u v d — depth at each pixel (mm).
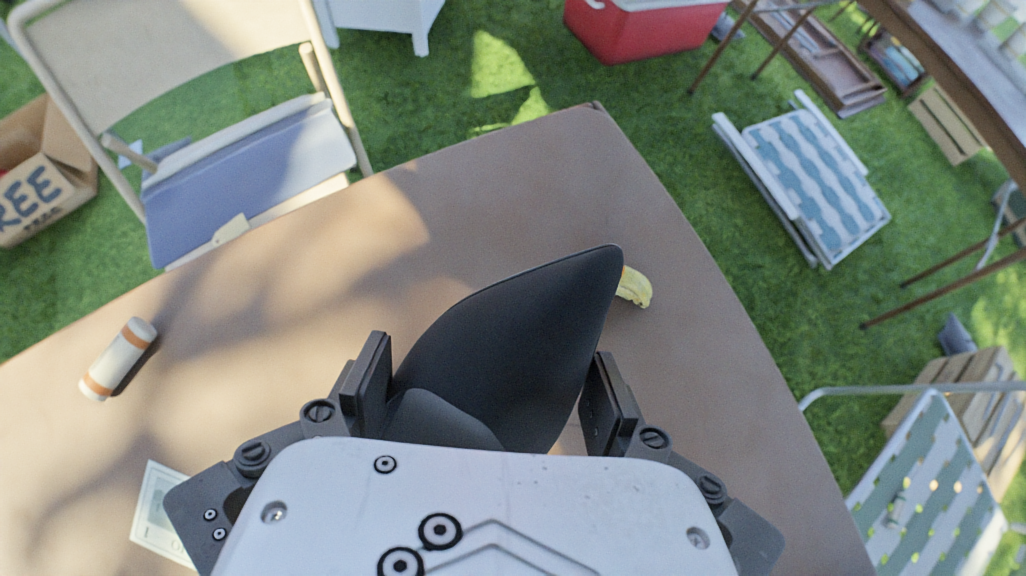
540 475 78
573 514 70
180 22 468
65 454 227
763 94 1450
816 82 1523
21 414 230
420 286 304
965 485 564
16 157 967
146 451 239
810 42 1662
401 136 1208
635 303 309
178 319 276
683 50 1485
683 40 1417
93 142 475
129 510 222
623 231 335
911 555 515
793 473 276
